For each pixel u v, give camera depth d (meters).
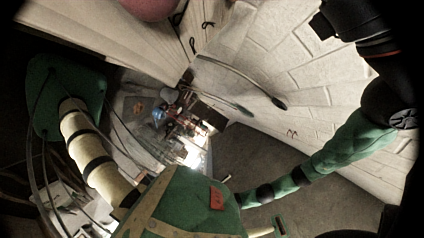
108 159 0.133
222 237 0.051
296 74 0.111
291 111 0.298
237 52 0.244
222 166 2.319
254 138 1.644
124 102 0.594
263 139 1.326
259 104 0.626
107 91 0.337
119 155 0.860
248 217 0.586
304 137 0.304
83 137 0.087
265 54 0.153
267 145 1.145
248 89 0.542
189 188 0.143
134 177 1.700
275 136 0.962
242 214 0.699
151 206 0.071
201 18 0.052
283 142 0.811
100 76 0.172
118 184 0.113
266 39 0.091
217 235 0.054
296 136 0.412
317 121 0.131
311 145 0.253
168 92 1.089
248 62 0.267
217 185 0.199
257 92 0.480
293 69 0.108
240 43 0.177
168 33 0.054
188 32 0.073
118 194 0.095
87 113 0.132
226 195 0.171
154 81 0.835
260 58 0.191
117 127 0.657
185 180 0.161
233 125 3.463
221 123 3.495
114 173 0.127
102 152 0.130
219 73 0.594
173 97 1.334
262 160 1.089
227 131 3.790
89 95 0.159
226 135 3.617
